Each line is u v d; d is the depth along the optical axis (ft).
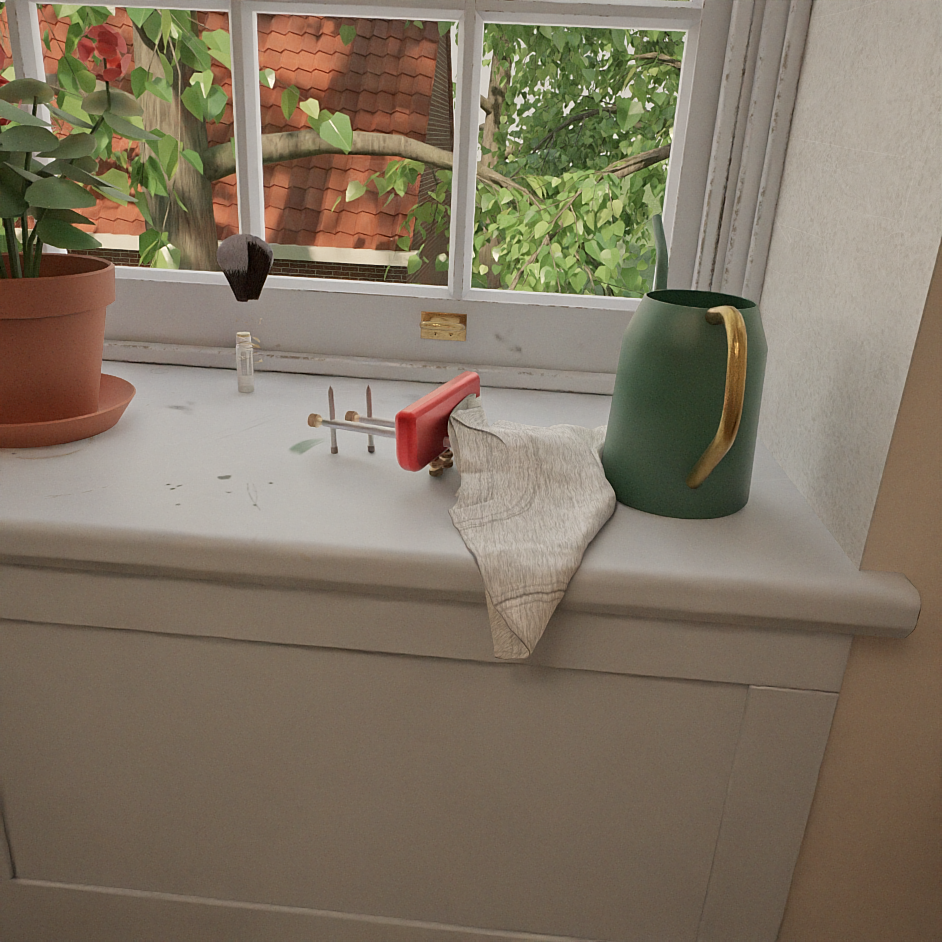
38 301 2.088
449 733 1.992
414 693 1.959
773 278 2.567
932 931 2.141
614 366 2.985
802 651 1.812
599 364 2.987
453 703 1.960
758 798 1.964
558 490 1.985
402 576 1.774
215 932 2.273
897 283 1.704
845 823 2.041
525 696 1.937
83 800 2.165
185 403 2.635
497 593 1.714
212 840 2.179
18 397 2.203
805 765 1.920
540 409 2.757
